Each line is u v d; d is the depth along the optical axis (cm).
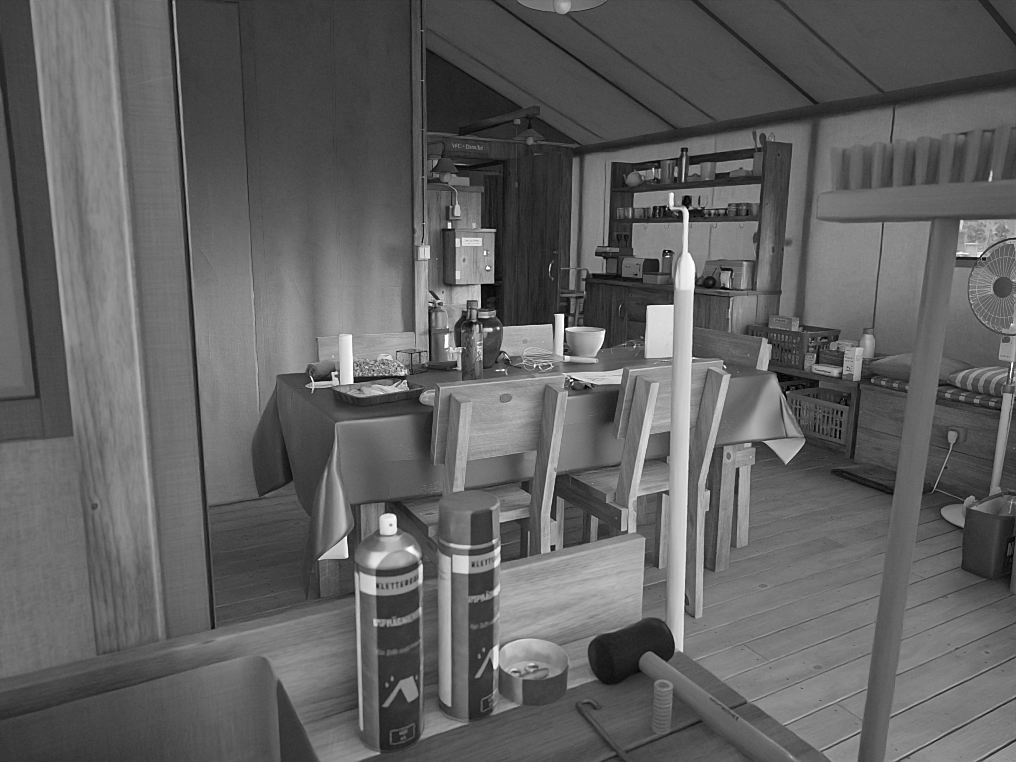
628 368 213.2
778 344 480.3
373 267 351.2
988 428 349.6
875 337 454.3
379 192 346.4
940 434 370.2
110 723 63.7
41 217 67.8
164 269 73.5
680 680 78.7
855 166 73.9
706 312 505.7
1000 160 62.8
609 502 227.9
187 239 75.9
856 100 452.0
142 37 69.2
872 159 72.3
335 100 330.0
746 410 258.5
